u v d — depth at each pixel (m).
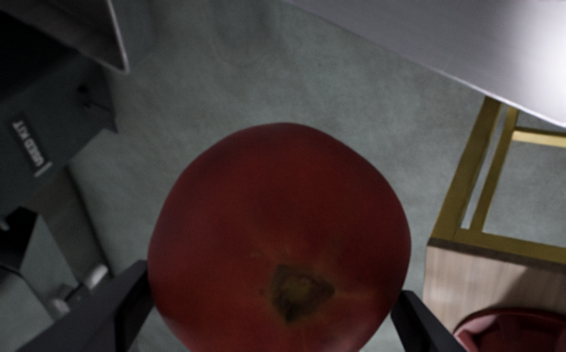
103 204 2.323
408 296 0.138
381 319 0.120
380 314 0.118
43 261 1.713
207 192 0.101
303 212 0.098
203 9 1.385
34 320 1.693
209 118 1.680
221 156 0.104
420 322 0.123
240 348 0.107
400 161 1.543
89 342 0.087
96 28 1.488
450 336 0.117
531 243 0.542
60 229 2.324
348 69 1.365
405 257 0.115
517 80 0.382
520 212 1.539
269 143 0.103
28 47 1.512
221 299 0.102
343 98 1.440
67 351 0.083
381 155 1.550
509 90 0.390
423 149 1.480
